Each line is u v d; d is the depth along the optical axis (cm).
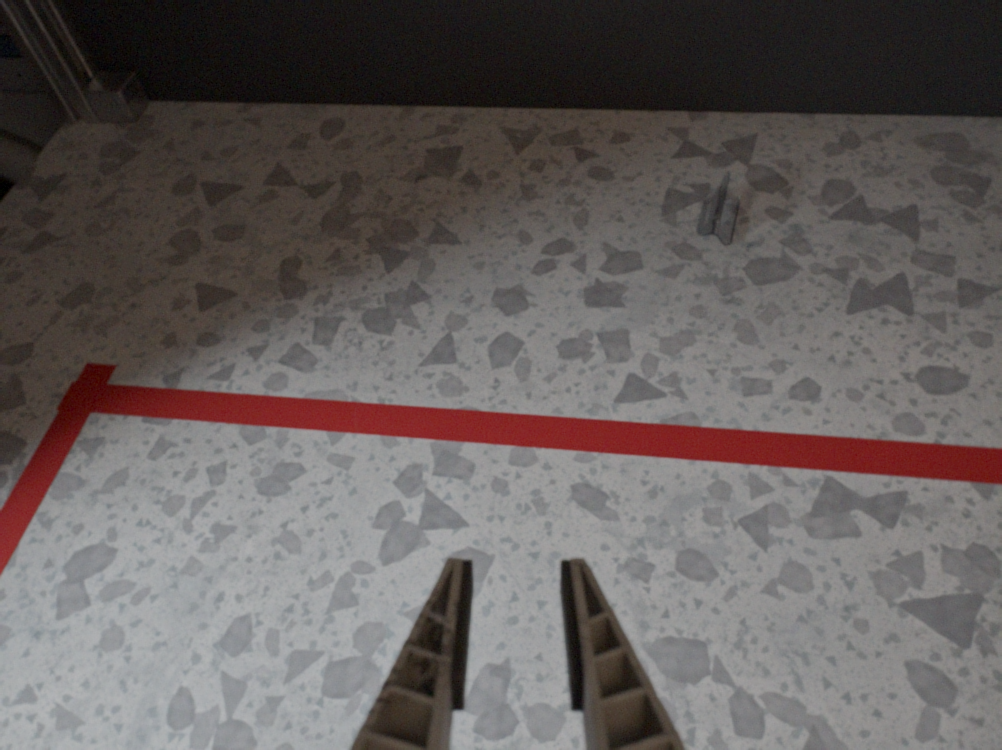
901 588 42.7
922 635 41.1
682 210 62.3
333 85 74.0
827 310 54.8
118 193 70.5
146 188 70.6
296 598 45.6
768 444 48.8
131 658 44.3
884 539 44.4
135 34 73.1
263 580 46.5
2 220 69.7
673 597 43.6
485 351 55.5
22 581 47.9
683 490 47.5
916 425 48.7
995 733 38.0
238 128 74.9
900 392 50.2
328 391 54.6
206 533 48.7
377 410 53.2
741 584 43.6
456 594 13.9
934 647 40.7
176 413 54.7
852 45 62.7
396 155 70.1
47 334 60.5
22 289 63.9
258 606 45.5
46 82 74.4
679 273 58.3
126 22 72.2
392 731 11.7
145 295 62.2
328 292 60.5
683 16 63.1
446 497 48.7
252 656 43.7
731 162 65.3
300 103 76.3
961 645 40.6
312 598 45.5
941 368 51.0
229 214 67.3
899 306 54.5
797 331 54.0
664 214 62.3
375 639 43.7
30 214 69.8
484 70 70.1
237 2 68.7
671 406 51.2
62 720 42.6
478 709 40.9
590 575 14.5
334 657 43.3
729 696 40.2
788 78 65.9
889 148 64.5
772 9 61.5
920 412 49.2
